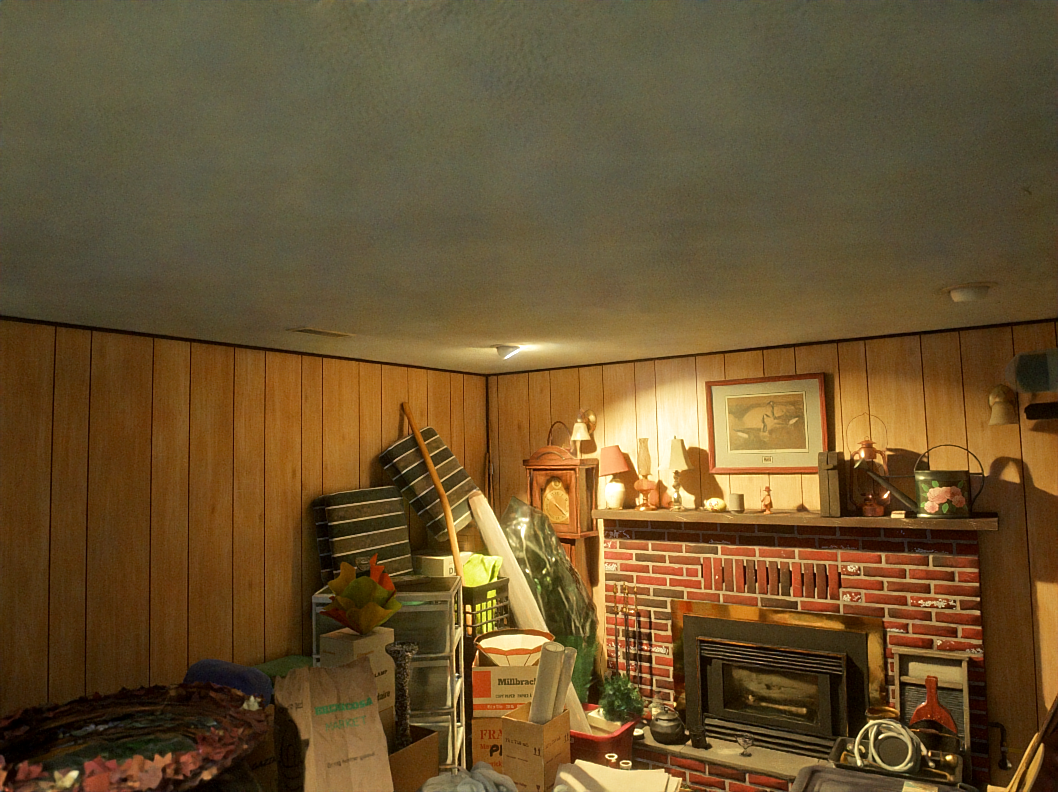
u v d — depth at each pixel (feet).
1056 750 6.775
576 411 15.578
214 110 3.731
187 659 10.478
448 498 13.803
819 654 11.970
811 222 5.900
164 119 3.808
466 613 12.221
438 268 7.124
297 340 11.320
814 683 13.250
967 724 10.687
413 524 14.635
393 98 3.673
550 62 3.367
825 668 11.962
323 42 3.144
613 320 10.250
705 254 6.832
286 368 12.312
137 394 10.141
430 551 14.389
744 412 13.473
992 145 4.383
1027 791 6.570
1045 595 10.710
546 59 3.340
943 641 11.147
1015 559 10.961
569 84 3.578
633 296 8.660
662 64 3.404
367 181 4.794
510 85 3.574
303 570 12.314
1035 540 10.829
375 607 8.006
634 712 13.522
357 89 3.569
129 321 9.384
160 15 2.895
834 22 3.070
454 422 15.924
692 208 5.500
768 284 8.165
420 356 13.559
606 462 14.354
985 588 11.164
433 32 3.096
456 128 4.040
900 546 11.579
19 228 5.494
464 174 4.721
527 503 16.157
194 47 3.140
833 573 12.136
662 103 3.798
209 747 4.513
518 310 9.357
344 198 5.101
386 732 8.259
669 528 13.849
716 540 13.317
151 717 5.778
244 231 5.777
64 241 5.868
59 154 4.187
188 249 6.224
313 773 5.516
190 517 10.680
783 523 12.281
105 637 9.532
